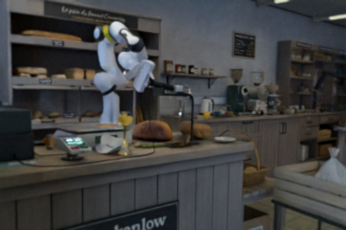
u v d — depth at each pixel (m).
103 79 2.314
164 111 4.099
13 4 2.616
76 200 1.336
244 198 2.053
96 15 3.052
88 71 3.140
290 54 5.241
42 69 2.864
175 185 1.656
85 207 1.365
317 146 5.931
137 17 3.323
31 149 1.367
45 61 3.138
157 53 3.508
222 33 4.612
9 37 2.615
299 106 5.786
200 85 4.436
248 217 2.490
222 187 1.875
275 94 5.499
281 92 5.397
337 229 3.013
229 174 1.901
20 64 3.004
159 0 3.914
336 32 6.585
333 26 6.492
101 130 1.629
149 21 3.416
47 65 3.153
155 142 1.869
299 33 5.784
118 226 1.459
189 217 1.736
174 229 1.665
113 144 1.600
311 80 5.735
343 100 6.726
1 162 1.303
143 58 2.143
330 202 1.647
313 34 6.067
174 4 4.056
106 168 1.342
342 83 5.731
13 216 1.192
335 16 5.178
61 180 1.271
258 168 2.198
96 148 1.546
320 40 6.236
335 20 6.181
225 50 4.677
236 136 4.063
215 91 4.621
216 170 1.832
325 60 5.923
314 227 3.045
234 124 4.021
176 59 4.148
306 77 5.582
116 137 1.678
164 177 1.609
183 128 2.000
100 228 1.405
